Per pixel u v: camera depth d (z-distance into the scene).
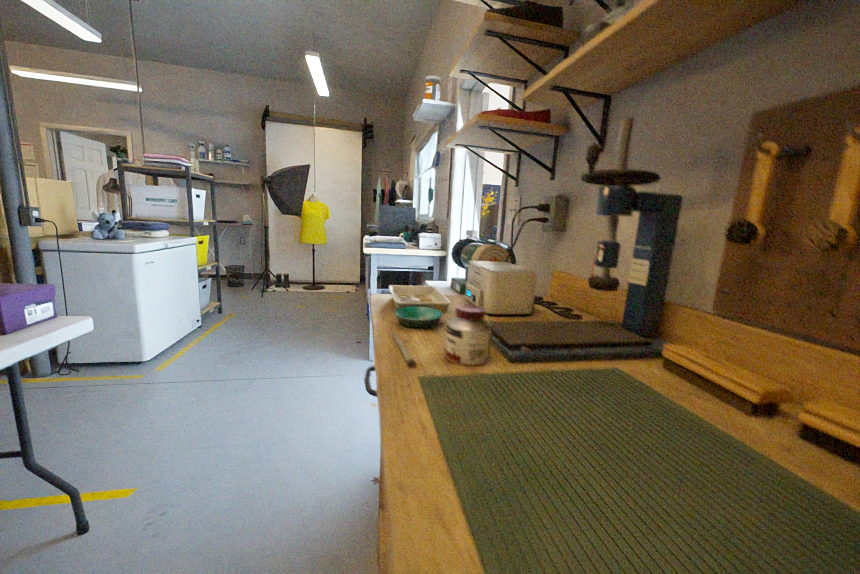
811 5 0.519
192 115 5.132
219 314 3.759
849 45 0.477
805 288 0.499
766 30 0.577
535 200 1.343
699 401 0.497
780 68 0.556
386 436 0.372
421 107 2.596
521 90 1.479
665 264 0.701
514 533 0.260
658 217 0.679
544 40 1.104
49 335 1.011
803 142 0.504
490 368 0.564
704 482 0.327
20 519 1.244
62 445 1.628
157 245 2.544
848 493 0.330
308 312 4.047
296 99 5.396
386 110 5.719
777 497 0.315
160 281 2.596
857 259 0.447
